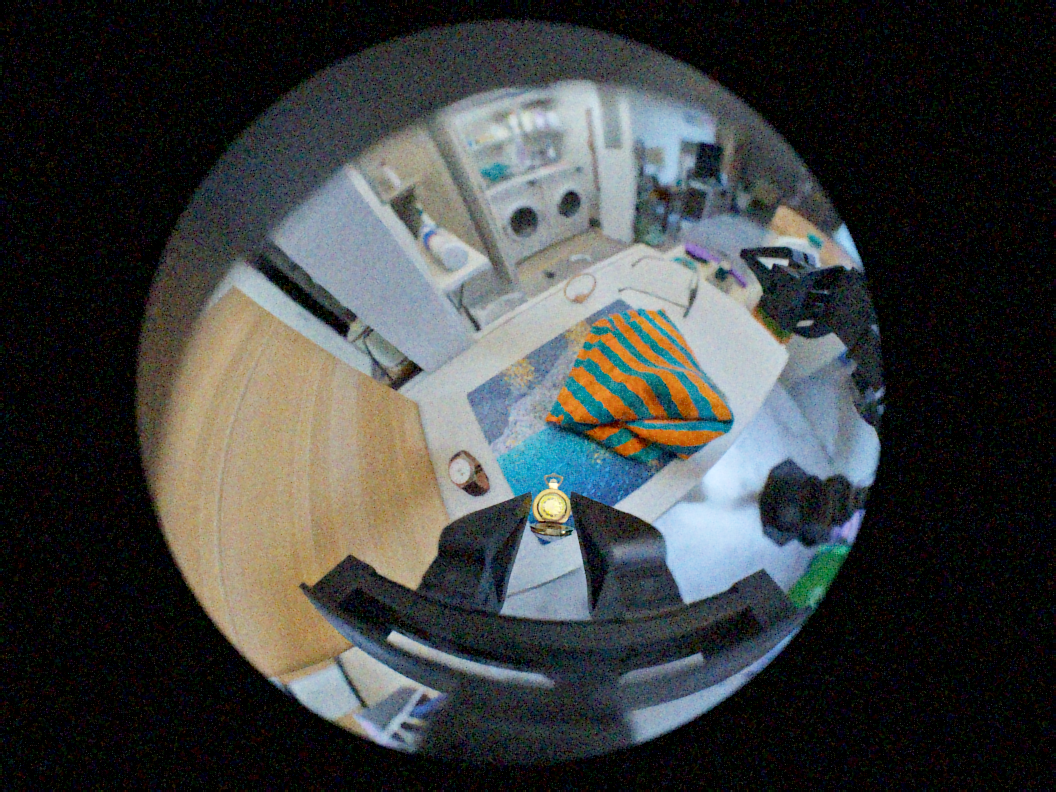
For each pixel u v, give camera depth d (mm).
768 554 140
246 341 86
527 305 372
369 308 225
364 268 183
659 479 193
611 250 1678
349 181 101
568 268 1724
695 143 759
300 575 59
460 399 330
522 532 100
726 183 1048
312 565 71
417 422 321
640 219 1420
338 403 179
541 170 1320
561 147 1333
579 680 130
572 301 343
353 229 142
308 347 162
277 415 103
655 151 832
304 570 64
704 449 183
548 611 270
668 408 185
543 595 290
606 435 216
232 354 71
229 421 60
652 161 939
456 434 305
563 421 220
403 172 731
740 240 1210
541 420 269
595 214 1857
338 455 150
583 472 225
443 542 58
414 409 334
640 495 194
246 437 71
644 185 1092
